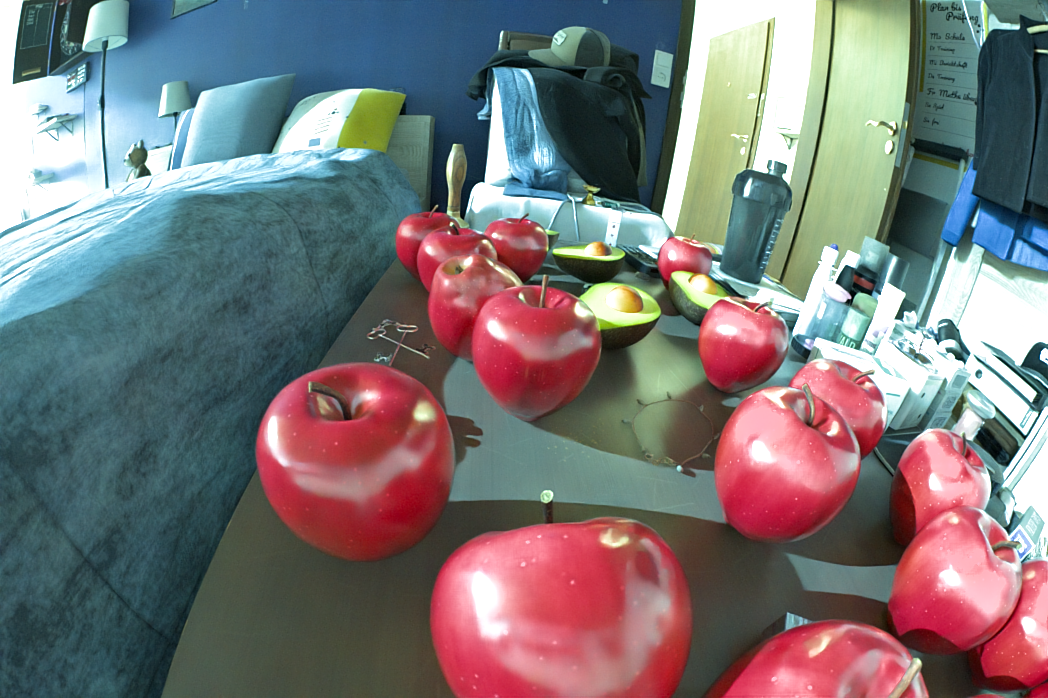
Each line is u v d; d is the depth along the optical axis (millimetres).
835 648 58
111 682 91
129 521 152
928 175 870
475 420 242
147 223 223
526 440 231
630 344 327
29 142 805
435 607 89
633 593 74
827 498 123
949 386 247
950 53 502
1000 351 584
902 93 601
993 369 547
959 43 429
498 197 843
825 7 965
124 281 164
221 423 267
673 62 1212
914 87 548
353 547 111
